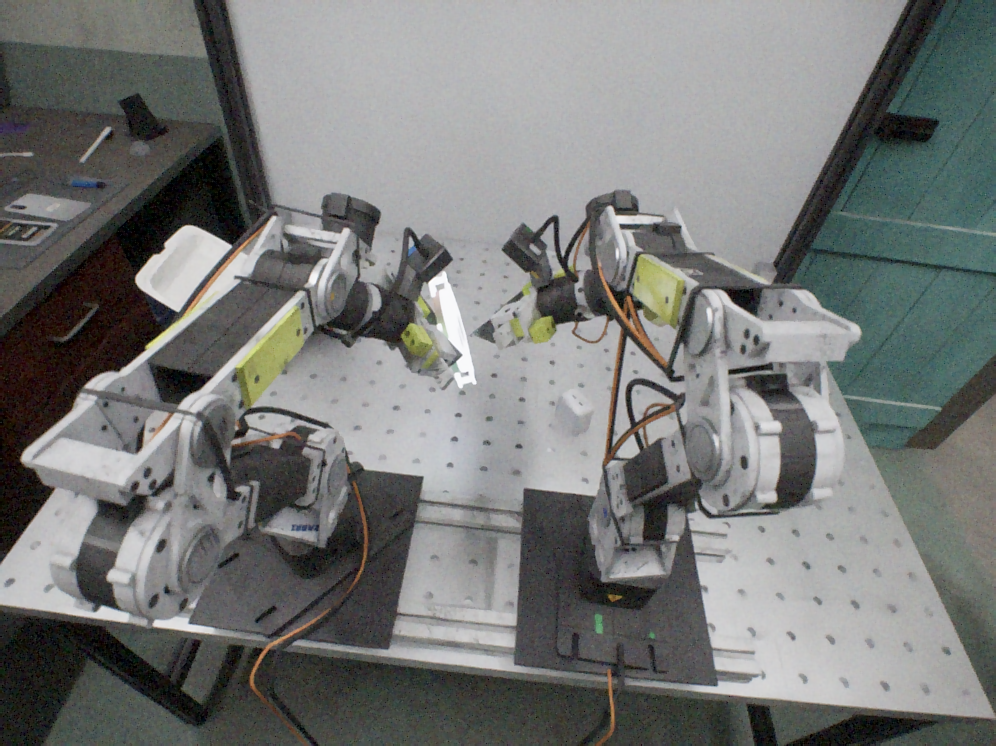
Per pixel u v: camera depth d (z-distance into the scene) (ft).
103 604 1.048
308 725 3.877
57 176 4.070
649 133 3.436
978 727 4.154
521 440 2.830
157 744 3.718
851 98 3.178
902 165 3.897
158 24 4.391
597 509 1.911
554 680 2.101
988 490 5.821
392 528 2.229
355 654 2.073
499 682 4.174
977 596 4.939
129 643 4.156
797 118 3.288
